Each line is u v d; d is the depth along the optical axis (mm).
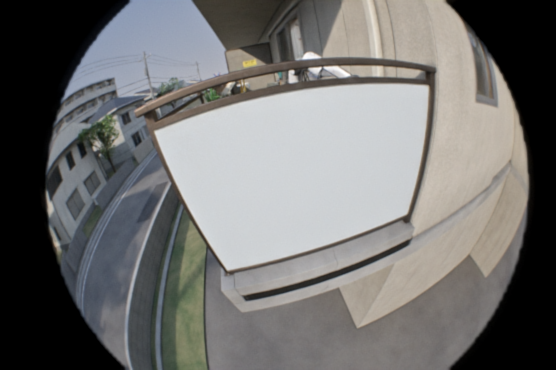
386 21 770
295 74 1086
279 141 719
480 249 2854
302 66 558
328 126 728
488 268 2402
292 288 1170
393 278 1744
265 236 968
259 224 916
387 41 871
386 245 1168
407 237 1204
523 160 1083
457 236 1862
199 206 788
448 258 2309
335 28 1356
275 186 822
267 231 952
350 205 988
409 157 912
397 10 623
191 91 520
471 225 1936
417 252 1559
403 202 1101
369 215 1074
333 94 661
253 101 618
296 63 549
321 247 1112
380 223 1149
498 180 1522
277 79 4763
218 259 1037
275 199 858
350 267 1194
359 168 871
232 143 681
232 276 1115
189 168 689
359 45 1168
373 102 707
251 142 697
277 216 913
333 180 874
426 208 1168
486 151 1093
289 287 1154
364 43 1100
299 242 1051
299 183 841
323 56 1834
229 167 729
